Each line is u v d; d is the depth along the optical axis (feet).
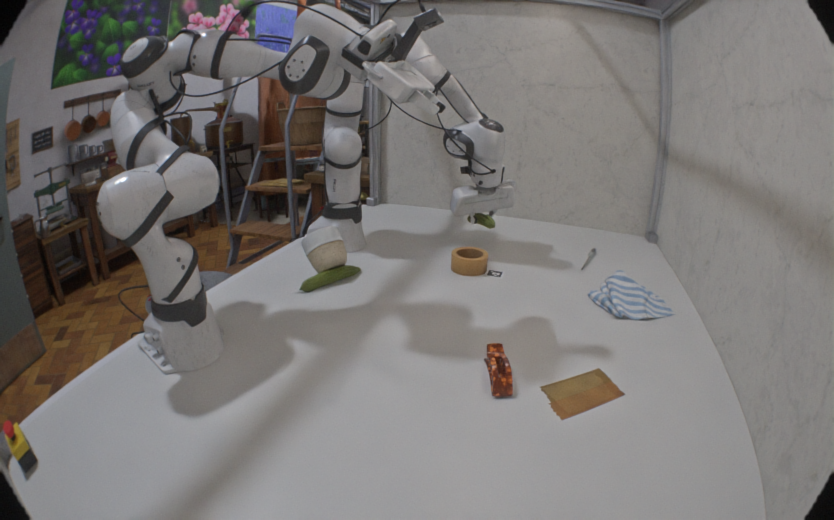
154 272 1.865
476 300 3.099
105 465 1.224
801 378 1.031
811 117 0.982
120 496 1.090
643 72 3.976
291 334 2.582
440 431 1.807
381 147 5.634
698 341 2.392
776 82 1.326
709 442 1.468
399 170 5.671
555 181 4.959
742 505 0.971
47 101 6.461
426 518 1.321
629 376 2.123
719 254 2.486
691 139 3.235
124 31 8.616
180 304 1.983
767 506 0.838
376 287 3.290
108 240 9.163
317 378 2.165
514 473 1.534
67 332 6.134
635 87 4.099
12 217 6.041
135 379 1.915
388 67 1.790
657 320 2.729
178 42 1.977
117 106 1.827
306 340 2.525
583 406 1.920
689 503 1.146
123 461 1.301
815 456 0.598
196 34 1.928
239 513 1.236
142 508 1.085
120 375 1.913
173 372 2.045
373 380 2.175
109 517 0.938
